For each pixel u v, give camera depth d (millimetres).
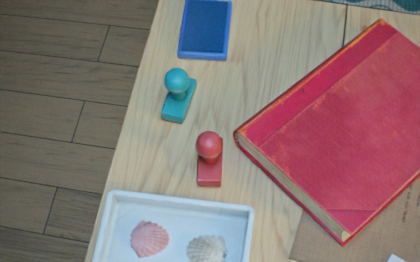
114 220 773
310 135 780
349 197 740
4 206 1638
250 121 792
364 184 747
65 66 1837
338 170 757
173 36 906
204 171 787
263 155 781
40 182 1667
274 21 914
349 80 815
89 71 1825
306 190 746
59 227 1607
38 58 1854
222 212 766
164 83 812
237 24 913
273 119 792
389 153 765
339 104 799
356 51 836
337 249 750
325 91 808
